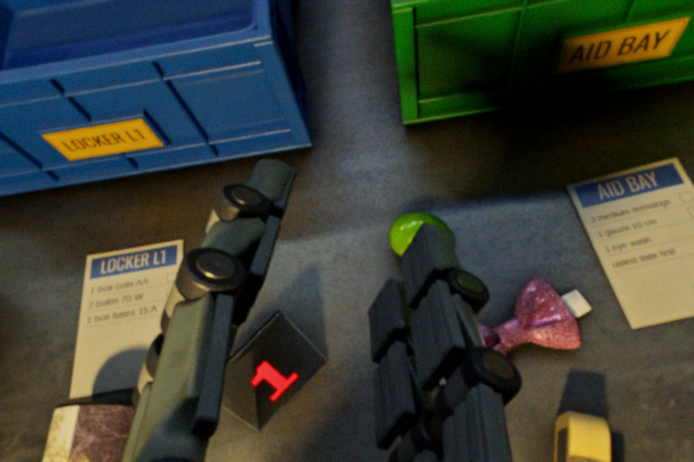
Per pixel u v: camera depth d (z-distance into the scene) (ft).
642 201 1.680
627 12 1.547
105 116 1.728
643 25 1.575
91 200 2.014
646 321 1.530
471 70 1.730
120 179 2.036
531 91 1.846
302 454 1.525
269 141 1.936
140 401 0.425
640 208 1.671
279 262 1.789
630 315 1.543
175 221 1.920
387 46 2.115
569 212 1.708
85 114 1.705
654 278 1.576
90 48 2.290
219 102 1.727
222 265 0.403
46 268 1.917
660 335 1.516
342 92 2.054
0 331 1.838
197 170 2.002
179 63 1.565
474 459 0.383
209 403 0.310
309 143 1.911
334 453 1.513
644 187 1.698
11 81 1.533
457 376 0.458
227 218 0.482
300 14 2.260
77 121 1.736
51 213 2.016
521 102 1.851
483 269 1.671
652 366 1.486
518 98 1.860
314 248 1.791
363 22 2.187
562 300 1.545
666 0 1.539
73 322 1.811
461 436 0.416
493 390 0.433
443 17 1.517
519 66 1.730
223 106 1.746
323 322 1.677
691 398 1.442
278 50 1.538
